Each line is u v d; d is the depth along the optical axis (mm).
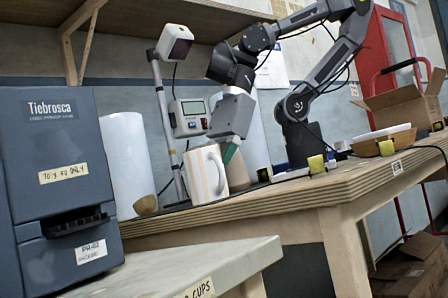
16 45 1093
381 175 641
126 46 1368
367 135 960
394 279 1574
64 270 565
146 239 901
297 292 1793
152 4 1192
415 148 820
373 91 2399
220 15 1405
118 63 1329
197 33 1515
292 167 906
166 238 855
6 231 521
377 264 1852
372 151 957
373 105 1752
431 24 4301
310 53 2365
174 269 531
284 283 1738
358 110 2711
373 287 1550
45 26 1154
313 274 1915
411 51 3145
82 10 1088
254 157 1115
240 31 1618
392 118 1750
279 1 2212
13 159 546
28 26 1128
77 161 613
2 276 507
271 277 1682
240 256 511
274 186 795
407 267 1669
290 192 610
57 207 576
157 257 670
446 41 4334
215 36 1598
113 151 1037
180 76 1529
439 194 3668
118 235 638
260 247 543
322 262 1995
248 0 1989
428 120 1664
